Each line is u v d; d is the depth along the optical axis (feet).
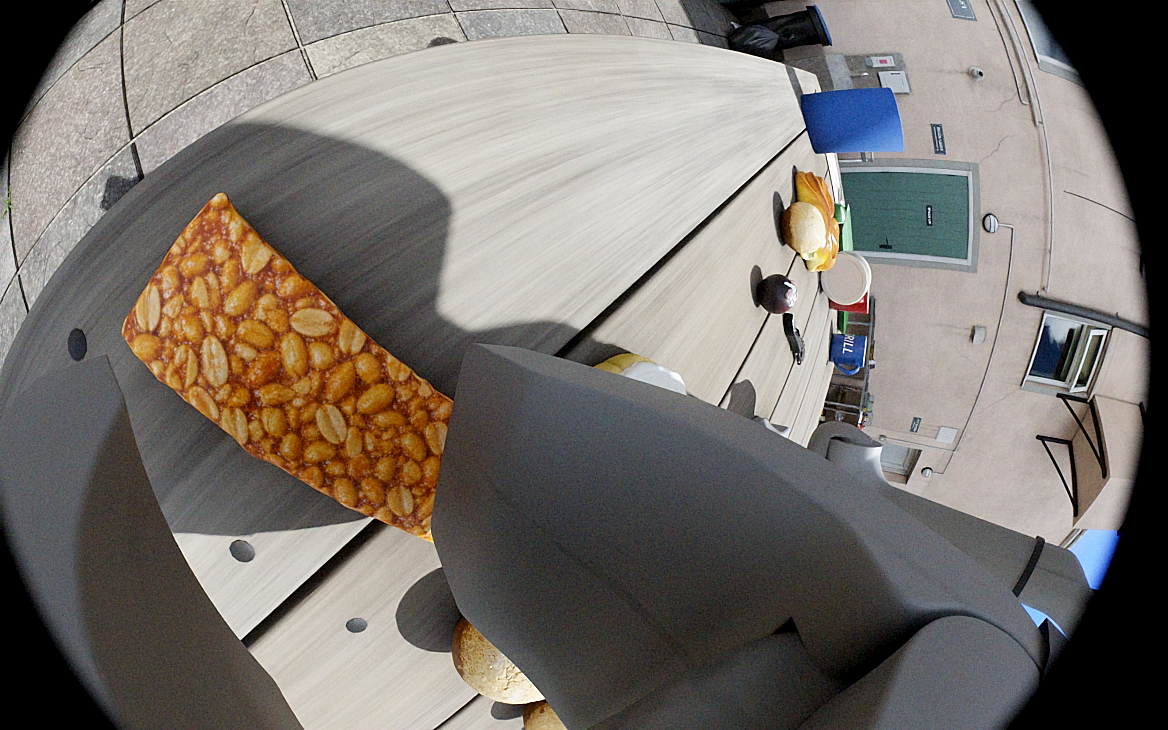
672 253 0.652
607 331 0.533
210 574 0.196
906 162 6.574
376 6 1.885
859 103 1.257
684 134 0.629
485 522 0.209
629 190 0.531
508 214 0.397
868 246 9.294
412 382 0.300
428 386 0.314
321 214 0.265
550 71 0.401
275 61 1.530
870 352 9.781
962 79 3.248
